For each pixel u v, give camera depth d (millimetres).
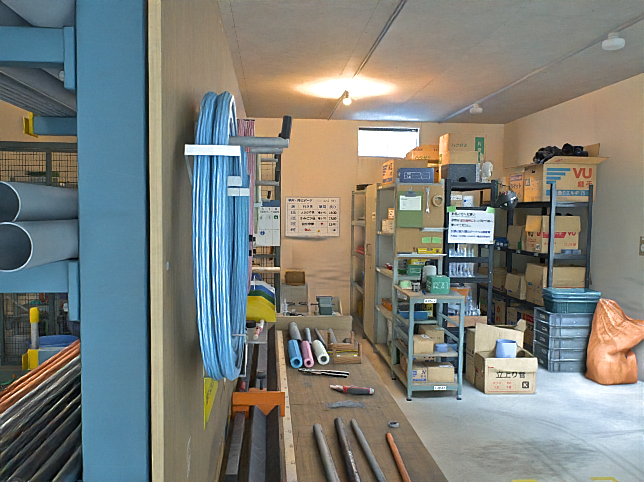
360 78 5358
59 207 833
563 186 5625
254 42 4250
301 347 2518
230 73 1706
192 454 901
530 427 3903
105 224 823
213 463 1247
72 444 930
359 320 7060
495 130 7987
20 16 841
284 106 6839
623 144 5287
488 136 7983
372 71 5086
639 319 4907
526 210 7276
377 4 3451
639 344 5042
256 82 5576
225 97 816
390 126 7847
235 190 1068
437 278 4490
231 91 1755
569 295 5247
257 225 2397
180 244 767
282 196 7774
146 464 852
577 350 5266
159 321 643
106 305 831
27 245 784
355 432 1583
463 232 5015
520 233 6153
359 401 1871
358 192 6985
